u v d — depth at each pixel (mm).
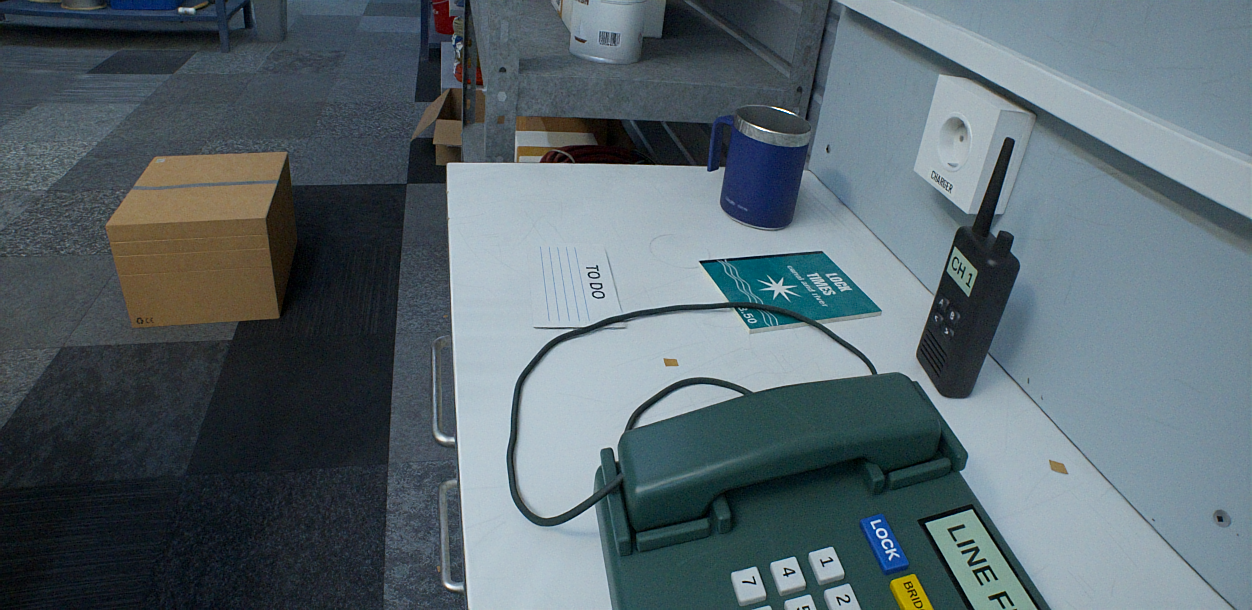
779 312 596
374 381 1849
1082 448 498
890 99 727
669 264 653
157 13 3947
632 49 892
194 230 1801
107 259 2127
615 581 339
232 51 4121
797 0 956
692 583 332
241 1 4382
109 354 1766
